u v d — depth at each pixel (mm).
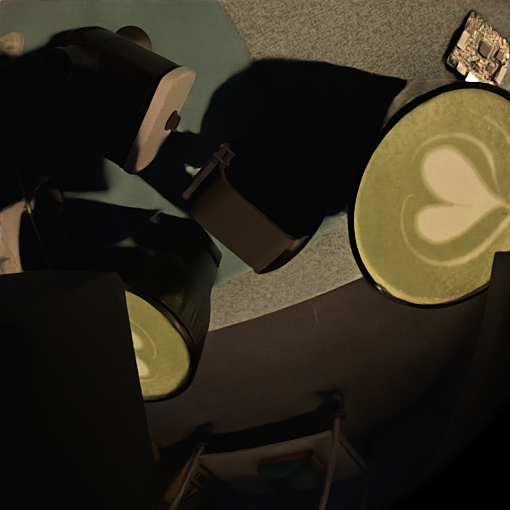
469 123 102
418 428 1072
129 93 190
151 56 200
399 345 1059
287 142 213
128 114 193
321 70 200
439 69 174
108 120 198
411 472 1115
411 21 175
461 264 111
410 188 115
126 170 200
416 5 171
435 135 108
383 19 181
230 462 1212
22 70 268
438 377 1011
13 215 271
